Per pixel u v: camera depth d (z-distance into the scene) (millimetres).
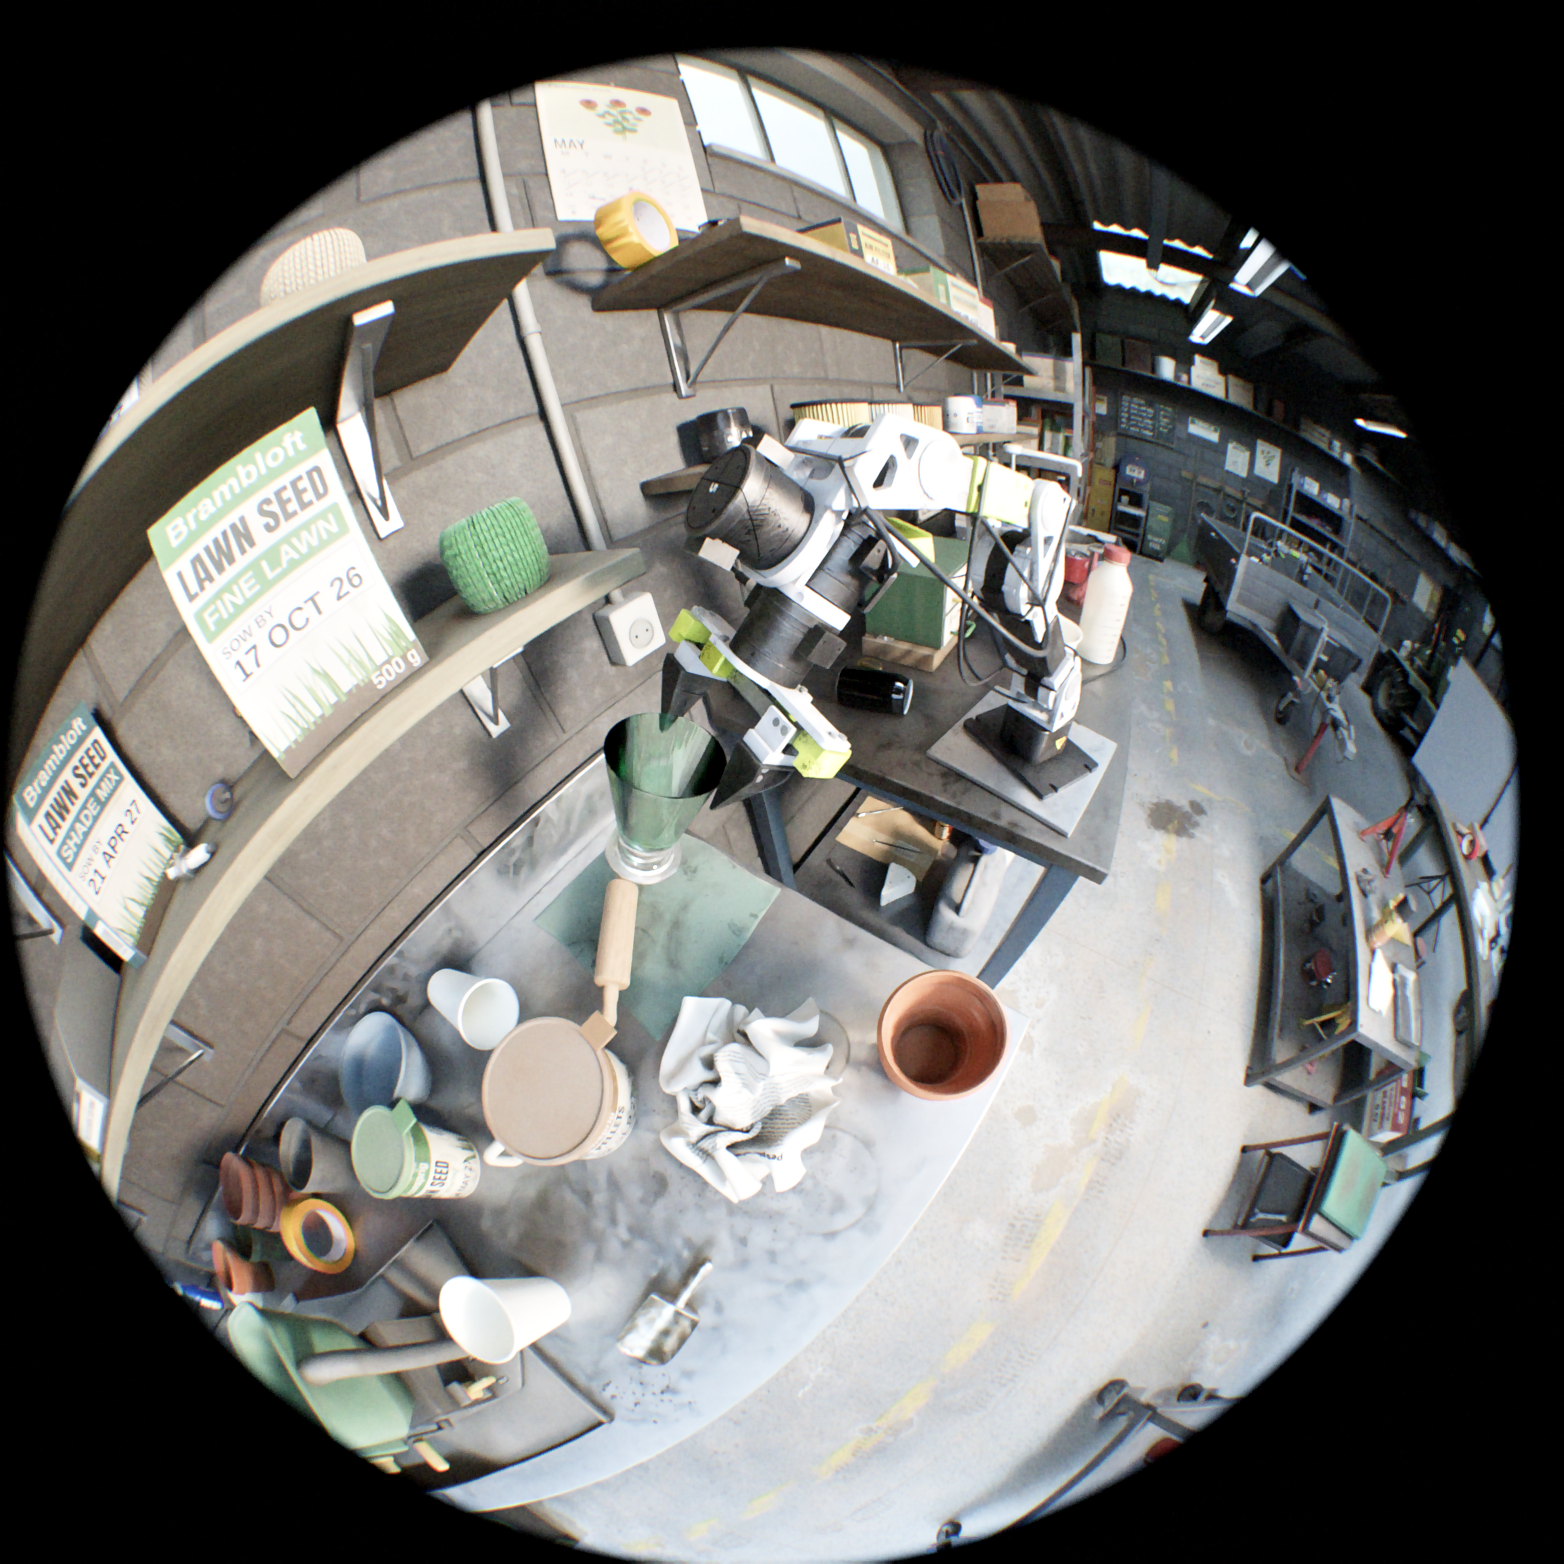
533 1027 375
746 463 169
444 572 357
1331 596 1196
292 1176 226
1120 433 2899
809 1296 240
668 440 482
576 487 410
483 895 525
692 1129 320
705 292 302
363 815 377
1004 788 535
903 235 472
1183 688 1880
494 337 243
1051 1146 810
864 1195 302
